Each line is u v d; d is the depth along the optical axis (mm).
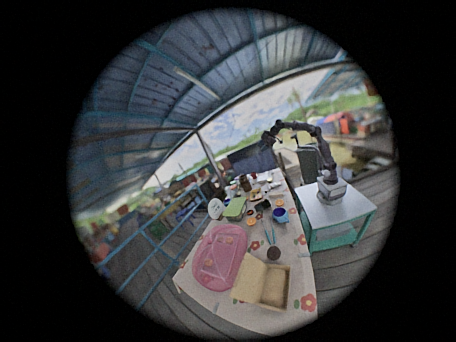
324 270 398
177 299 506
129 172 2991
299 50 689
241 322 107
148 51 324
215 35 447
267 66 1137
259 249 399
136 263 1119
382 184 453
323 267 426
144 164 3133
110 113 596
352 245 365
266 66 1118
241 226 620
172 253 1344
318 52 612
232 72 1164
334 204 466
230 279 293
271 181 989
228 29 393
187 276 344
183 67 702
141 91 745
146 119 1322
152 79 694
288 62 1003
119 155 1632
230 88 1613
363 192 668
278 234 431
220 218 782
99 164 1196
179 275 353
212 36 453
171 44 390
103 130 734
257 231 519
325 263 444
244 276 219
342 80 1256
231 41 569
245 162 3411
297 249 303
